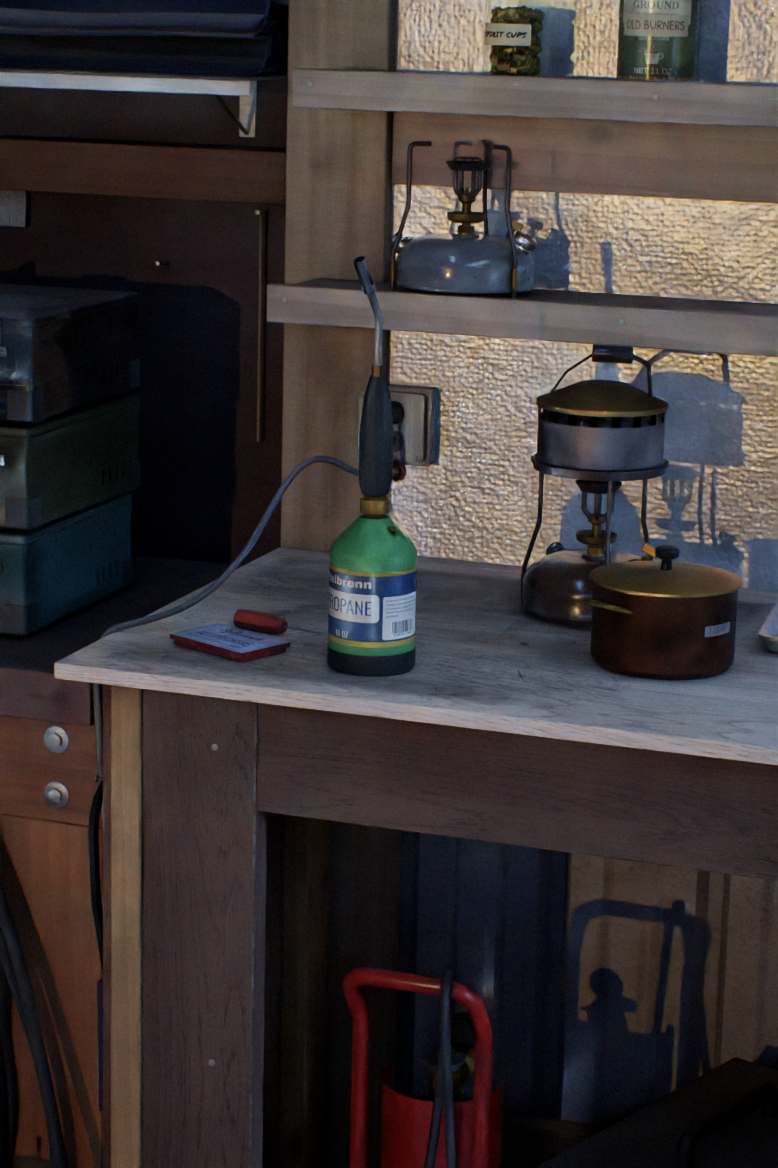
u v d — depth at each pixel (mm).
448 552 3487
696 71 3244
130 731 2941
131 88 3340
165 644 3000
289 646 2973
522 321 3190
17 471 3190
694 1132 3201
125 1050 3030
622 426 3070
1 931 3173
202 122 3575
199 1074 3008
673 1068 3694
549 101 3122
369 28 3345
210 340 3637
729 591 2893
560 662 2963
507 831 2818
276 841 3494
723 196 3252
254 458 3652
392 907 3709
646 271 3318
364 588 2858
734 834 2732
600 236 3328
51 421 3234
